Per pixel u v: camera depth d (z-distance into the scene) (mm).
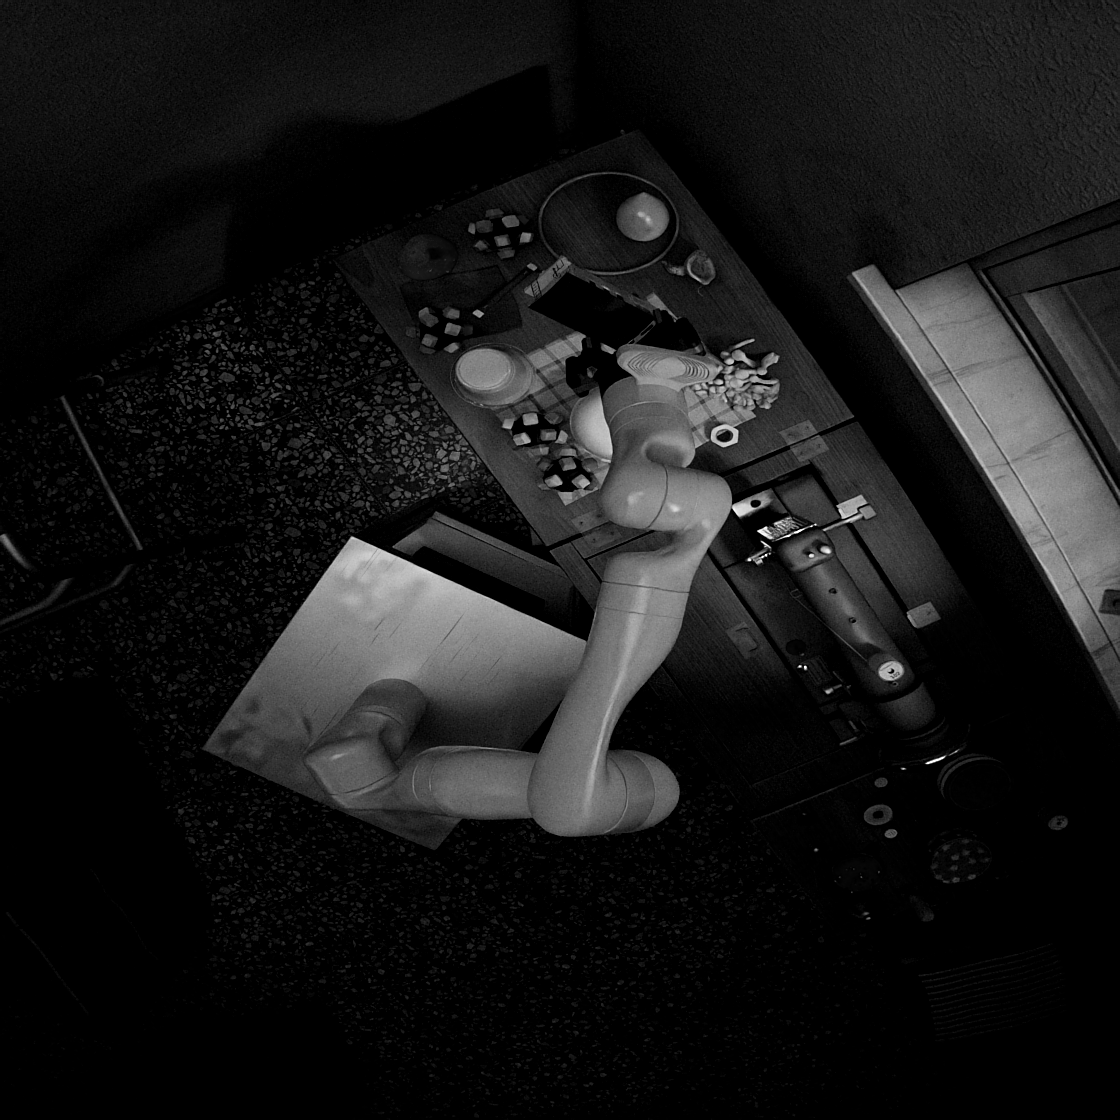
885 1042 2417
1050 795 1426
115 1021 1745
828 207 1030
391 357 2069
